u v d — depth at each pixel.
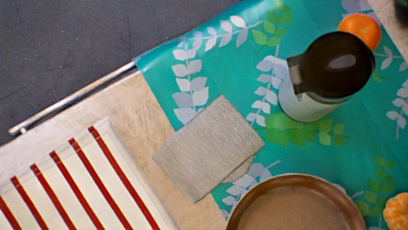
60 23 1.924
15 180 0.966
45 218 0.961
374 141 0.984
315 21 1.006
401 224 0.928
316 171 0.978
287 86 0.873
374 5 1.011
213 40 0.996
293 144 0.982
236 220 0.954
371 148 0.982
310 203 0.965
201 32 1.005
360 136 0.985
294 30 1.003
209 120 0.977
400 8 1.011
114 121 0.986
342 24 0.966
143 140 0.982
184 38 1.012
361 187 0.975
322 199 0.966
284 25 1.003
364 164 0.979
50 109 1.057
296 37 1.002
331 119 0.987
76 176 0.968
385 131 0.985
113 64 1.910
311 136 0.983
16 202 0.962
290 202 0.965
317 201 0.966
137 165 0.976
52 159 0.970
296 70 0.756
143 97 0.991
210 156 0.974
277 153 0.980
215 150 0.975
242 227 0.960
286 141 0.983
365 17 0.959
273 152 0.980
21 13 1.927
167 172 0.966
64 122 0.985
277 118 0.987
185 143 0.973
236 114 0.984
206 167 0.972
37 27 1.922
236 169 0.974
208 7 1.933
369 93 0.992
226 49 0.995
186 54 0.994
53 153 0.975
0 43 1.915
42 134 0.982
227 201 0.971
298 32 1.003
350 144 0.983
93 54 1.913
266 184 0.954
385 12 1.010
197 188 0.969
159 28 1.924
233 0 1.936
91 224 0.961
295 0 1.006
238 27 0.999
